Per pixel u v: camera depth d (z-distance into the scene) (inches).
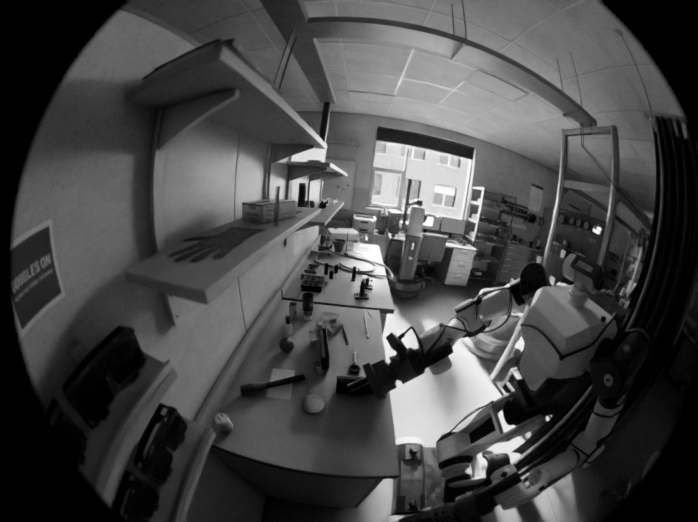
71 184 2.71
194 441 8.21
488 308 27.06
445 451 23.90
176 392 12.12
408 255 119.49
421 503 23.53
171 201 12.14
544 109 56.84
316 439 17.41
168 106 7.54
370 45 49.44
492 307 26.65
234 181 21.35
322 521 21.97
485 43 34.04
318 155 63.73
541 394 15.17
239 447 14.10
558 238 45.31
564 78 29.97
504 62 23.96
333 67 67.60
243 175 23.09
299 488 17.33
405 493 26.56
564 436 20.68
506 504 6.82
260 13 26.70
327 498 19.69
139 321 9.34
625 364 6.23
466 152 142.20
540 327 16.92
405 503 23.76
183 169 12.64
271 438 16.31
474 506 8.30
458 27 30.95
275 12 16.86
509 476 8.93
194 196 14.96
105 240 6.24
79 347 3.25
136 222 8.84
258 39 40.44
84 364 2.88
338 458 15.62
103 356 3.85
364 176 148.49
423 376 70.22
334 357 29.90
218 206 19.17
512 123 87.37
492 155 141.05
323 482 15.19
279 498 23.72
